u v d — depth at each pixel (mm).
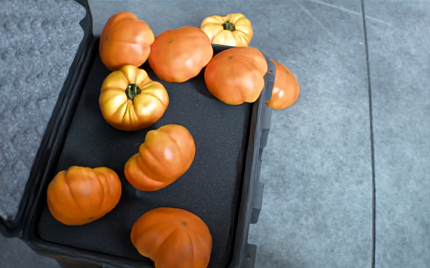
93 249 637
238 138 738
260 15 1051
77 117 750
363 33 1036
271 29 1029
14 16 556
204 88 787
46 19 663
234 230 727
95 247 639
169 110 762
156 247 570
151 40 750
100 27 1021
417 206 815
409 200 821
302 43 1010
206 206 678
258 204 670
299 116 910
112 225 658
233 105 770
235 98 725
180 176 701
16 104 586
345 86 952
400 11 1084
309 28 1035
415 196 826
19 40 566
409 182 841
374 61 992
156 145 608
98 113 755
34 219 647
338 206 814
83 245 640
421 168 857
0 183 568
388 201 820
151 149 609
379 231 790
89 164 707
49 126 700
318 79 959
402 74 977
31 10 590
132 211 670
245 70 717
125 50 735
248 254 632
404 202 819
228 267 621
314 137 886
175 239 567
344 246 775
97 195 589
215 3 1067
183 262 560
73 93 756
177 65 731
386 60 995
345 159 863
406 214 807
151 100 695
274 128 894
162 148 608
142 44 740
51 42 672
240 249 630
